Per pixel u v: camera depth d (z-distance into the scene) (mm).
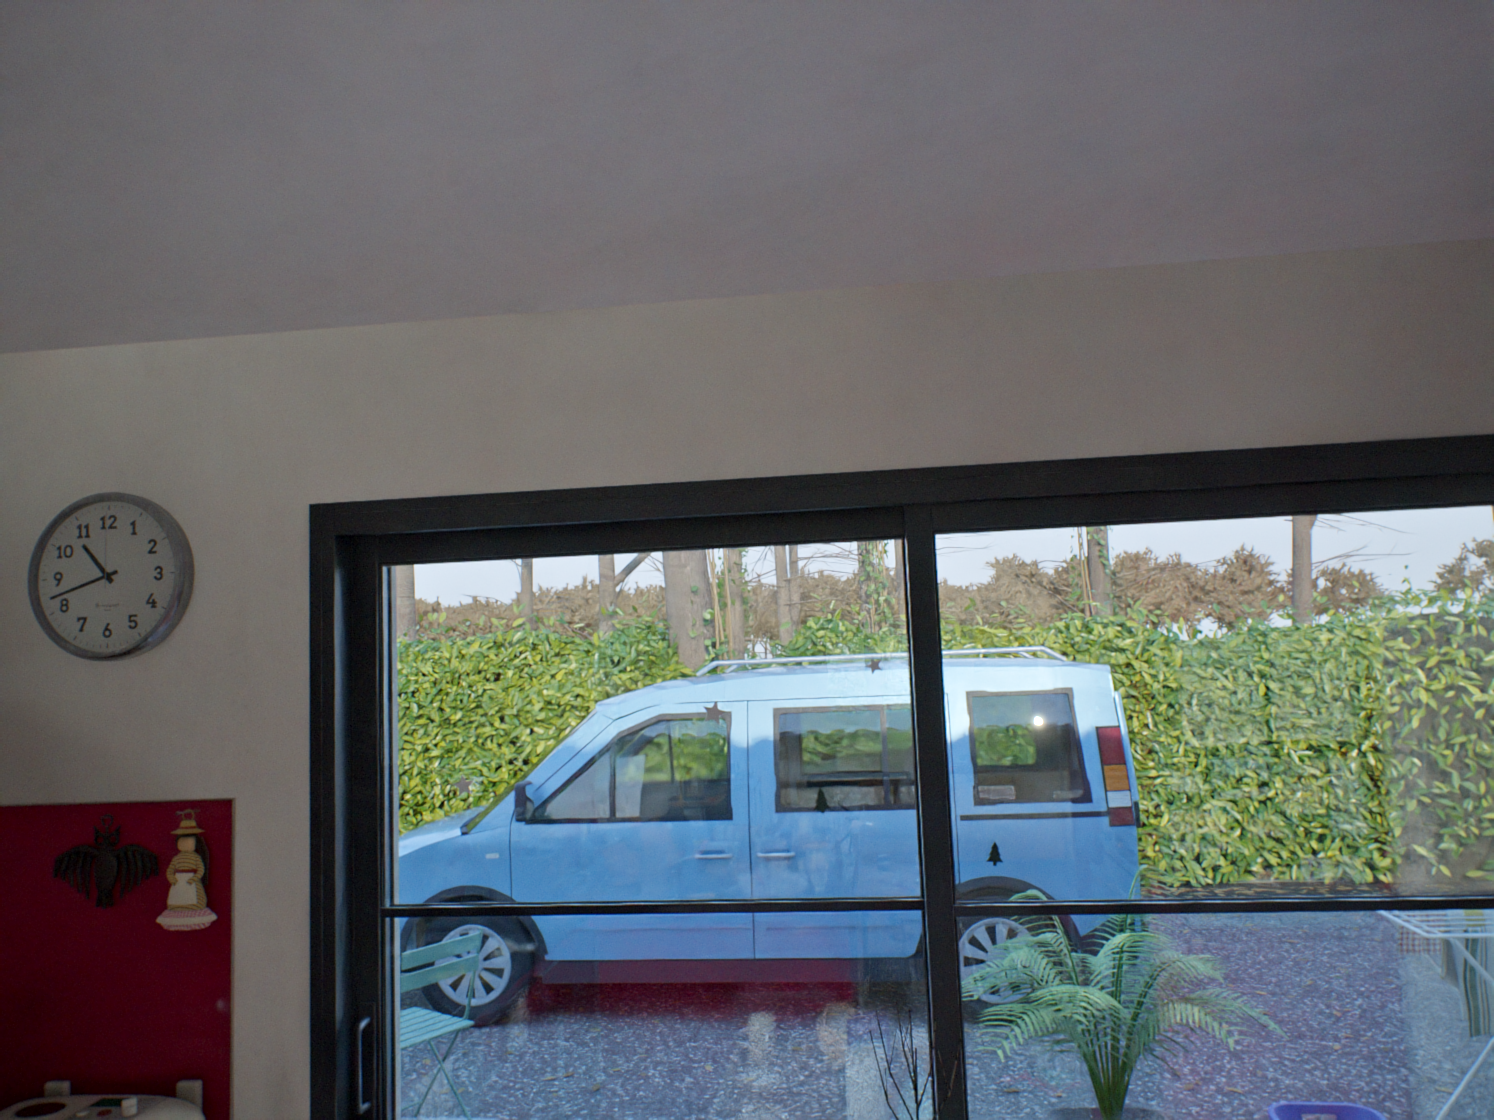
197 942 2035
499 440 2063
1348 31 1457
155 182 1719
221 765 2068
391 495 2079
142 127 1604
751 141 1645
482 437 2068
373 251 1894
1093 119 1608
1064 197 1775
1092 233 1865
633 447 2031
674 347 2040
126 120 1591
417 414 2088
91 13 1409
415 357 2099
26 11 1405
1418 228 1861
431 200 1767
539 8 1409
